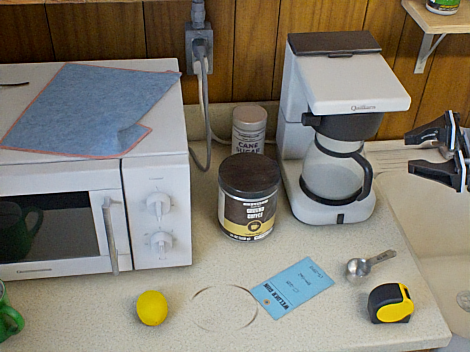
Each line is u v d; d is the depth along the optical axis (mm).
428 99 1442
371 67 1072
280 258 1106
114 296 1022
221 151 1362
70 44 1206
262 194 1053
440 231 1586
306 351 951
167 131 966
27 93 1042
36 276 1024
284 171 1250
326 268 1091
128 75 1099
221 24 1225
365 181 1081
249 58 1290
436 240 1607
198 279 1059
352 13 1252
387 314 973
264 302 1022
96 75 1095
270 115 1370
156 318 943
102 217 951
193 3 1153
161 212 919
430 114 1476
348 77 1040
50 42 1196
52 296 1017
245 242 1135
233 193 1057
